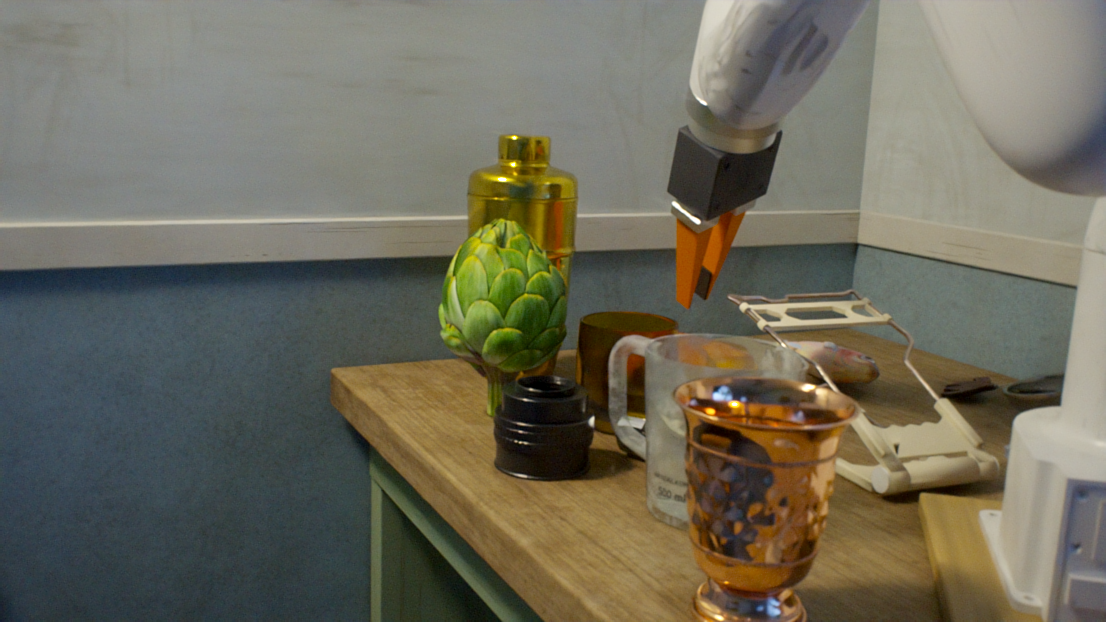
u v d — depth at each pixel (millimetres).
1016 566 544
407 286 1020
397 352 1029
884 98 1199
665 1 1079
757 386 563
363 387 935
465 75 1003
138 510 952
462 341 824
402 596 1046
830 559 617
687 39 1099
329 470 1023
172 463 957
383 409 873
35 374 892
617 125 1084
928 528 635
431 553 1051
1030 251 1030
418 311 1030
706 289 946
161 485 956
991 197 1075
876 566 610
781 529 502
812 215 1208
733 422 485
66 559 933
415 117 990
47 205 870
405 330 1028
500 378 851
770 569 508
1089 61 441
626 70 1075
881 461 713
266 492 1000
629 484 725
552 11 1028
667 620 537
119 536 949
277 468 1000
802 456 492
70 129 866
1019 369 1057
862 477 732
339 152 966
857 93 1209
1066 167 458
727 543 510
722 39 704
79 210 881
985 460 734
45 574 928
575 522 657
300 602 1037
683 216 865
